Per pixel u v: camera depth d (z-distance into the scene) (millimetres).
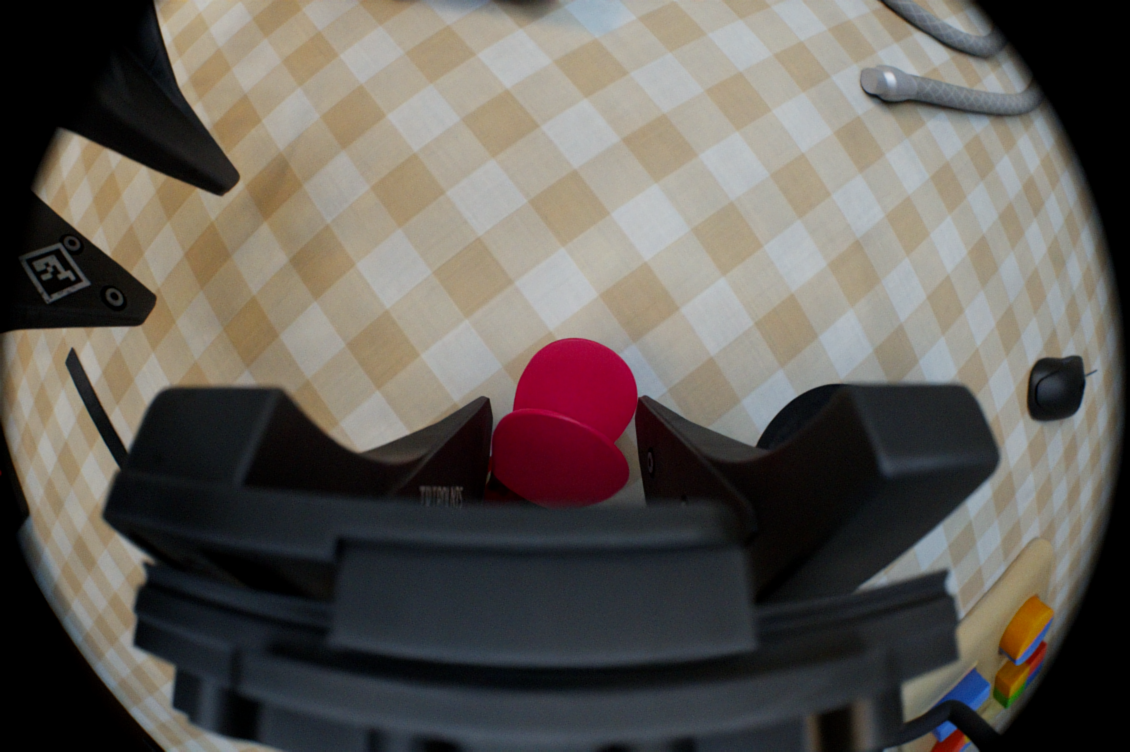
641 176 196
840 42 188
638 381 207
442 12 182
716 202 198
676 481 108
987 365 213
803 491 52
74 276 68
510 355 204
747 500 69
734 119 193
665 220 199
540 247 198
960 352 211
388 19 181
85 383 193
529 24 184
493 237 197
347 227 194
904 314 207
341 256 196
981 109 183
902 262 204
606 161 195
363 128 188
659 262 201
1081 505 235
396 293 199
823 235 201
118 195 183
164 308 194
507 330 202
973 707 203
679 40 187
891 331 208
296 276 196
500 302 201
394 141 190
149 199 185
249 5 173
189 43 173
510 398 206
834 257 203
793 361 208
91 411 196
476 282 199
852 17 185
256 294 196
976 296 207
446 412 206
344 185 191
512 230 197
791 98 192
